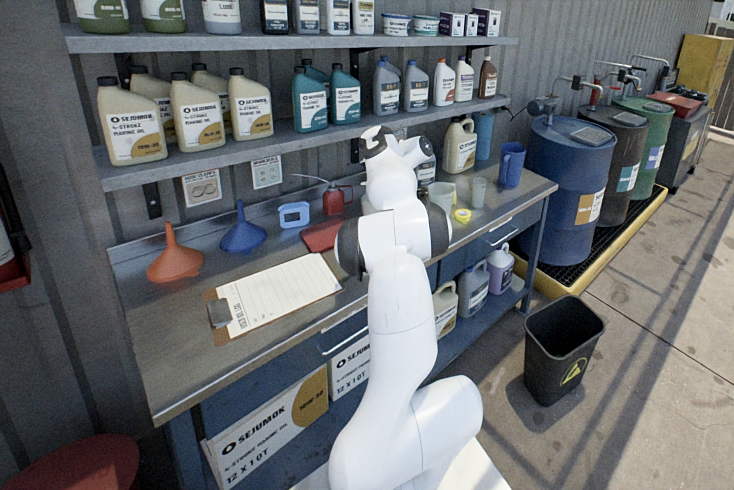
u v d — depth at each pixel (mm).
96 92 1027
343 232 670
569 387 1780
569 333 1959
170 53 1123
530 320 1776
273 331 973
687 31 5538
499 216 1615
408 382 584
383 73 1482
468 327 1876
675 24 5033
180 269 1098
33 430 1136
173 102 999
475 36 1793
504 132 2631
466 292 1866
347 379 1487
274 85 1374
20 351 1063
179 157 1024
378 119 1498
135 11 1024
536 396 1735
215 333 944
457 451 623
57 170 1014
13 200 909
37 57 928
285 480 1227
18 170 961
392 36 1428
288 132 1270
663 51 4916
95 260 1126
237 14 1043
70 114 987
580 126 2617
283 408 1264
